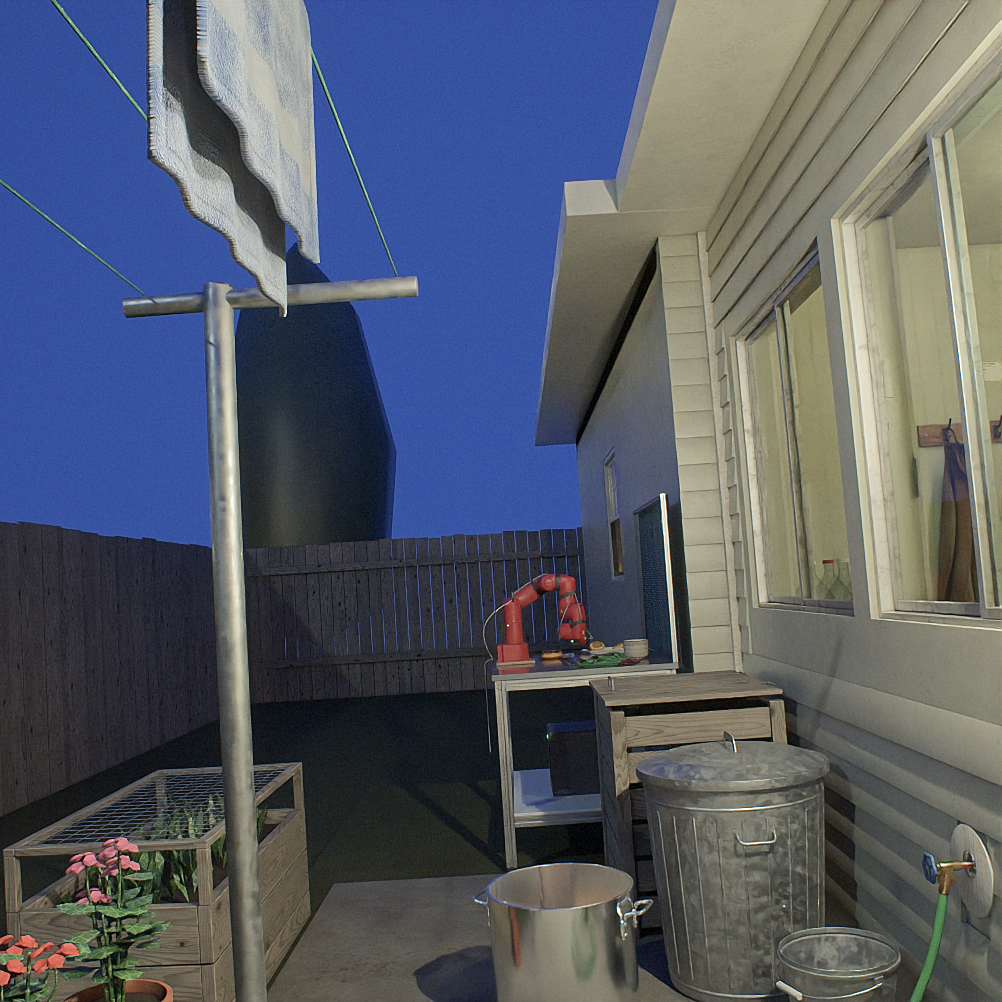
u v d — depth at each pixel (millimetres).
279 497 13787
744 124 3020
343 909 3466
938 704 2034
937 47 1817
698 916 2491
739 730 3055
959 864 1878
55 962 1100
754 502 3633
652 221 3822
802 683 3010
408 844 4341
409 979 2790
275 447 13765
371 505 14434
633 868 3010
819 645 2841
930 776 2074
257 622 11383
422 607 11378
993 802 1790
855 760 2543
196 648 9418
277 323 14312
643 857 3043
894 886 2317
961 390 1894
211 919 2380
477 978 2768
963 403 1890
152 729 8129
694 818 2487
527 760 6250
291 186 858
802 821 2478
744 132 3076
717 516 3898
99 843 2418
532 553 11374
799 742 3086
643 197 3571
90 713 6963
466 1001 2613
